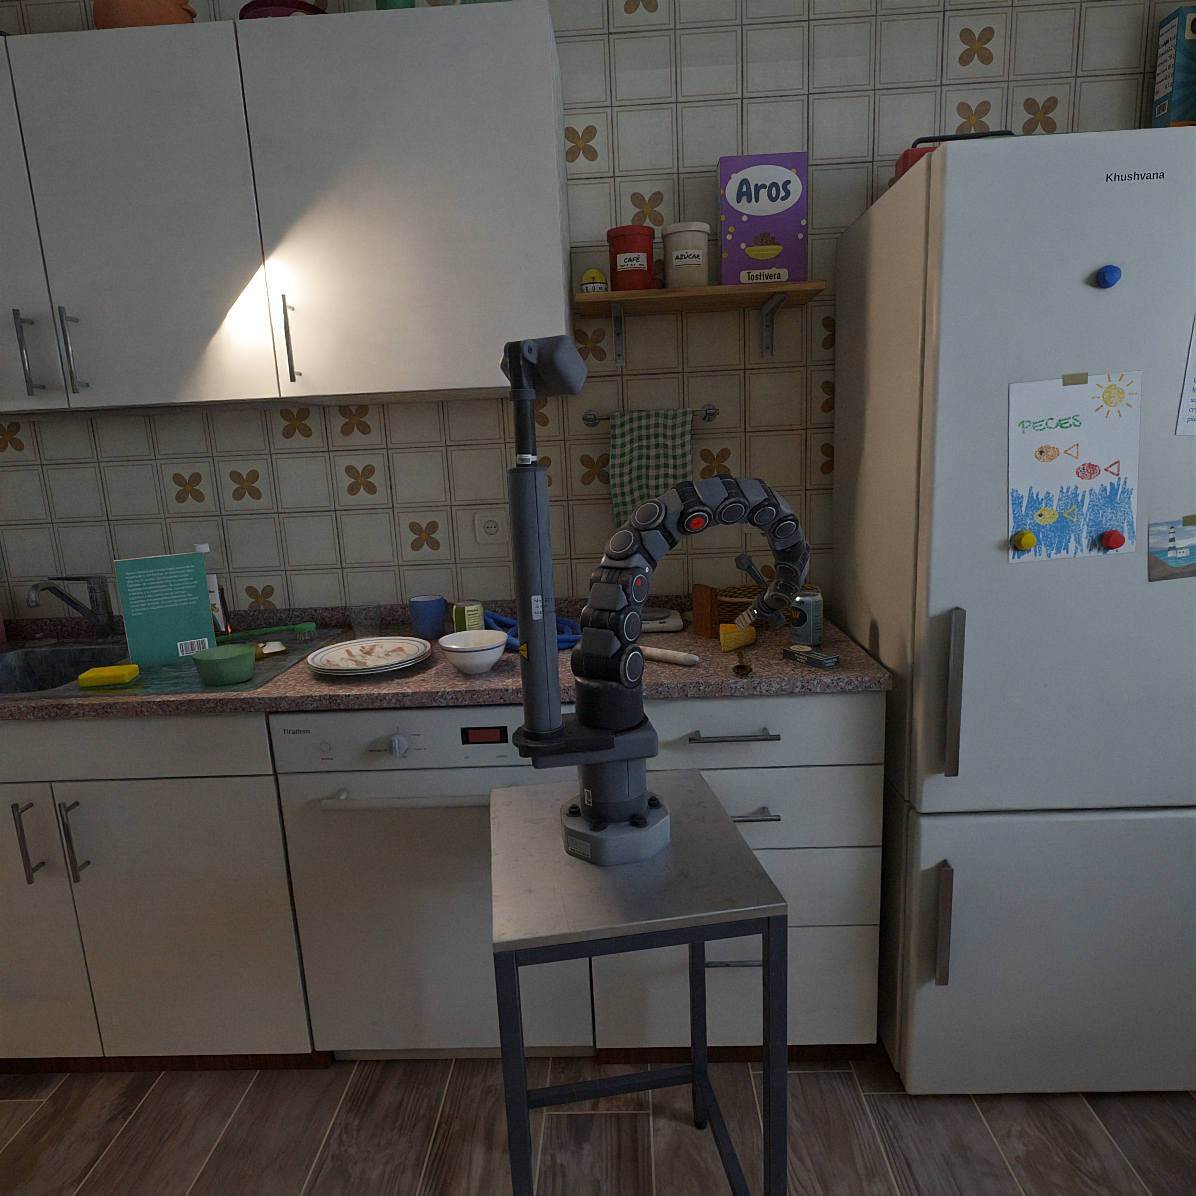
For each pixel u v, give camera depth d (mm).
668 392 1908
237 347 1586
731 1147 1338
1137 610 1330
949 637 1349
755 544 1975
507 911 995
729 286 1665
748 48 1755
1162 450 1277
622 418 1861
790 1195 1388
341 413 1941
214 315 1575
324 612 2023
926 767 1397
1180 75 1654
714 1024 1589
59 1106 1656
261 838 1537
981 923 1454
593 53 1766
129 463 1982
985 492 1299
